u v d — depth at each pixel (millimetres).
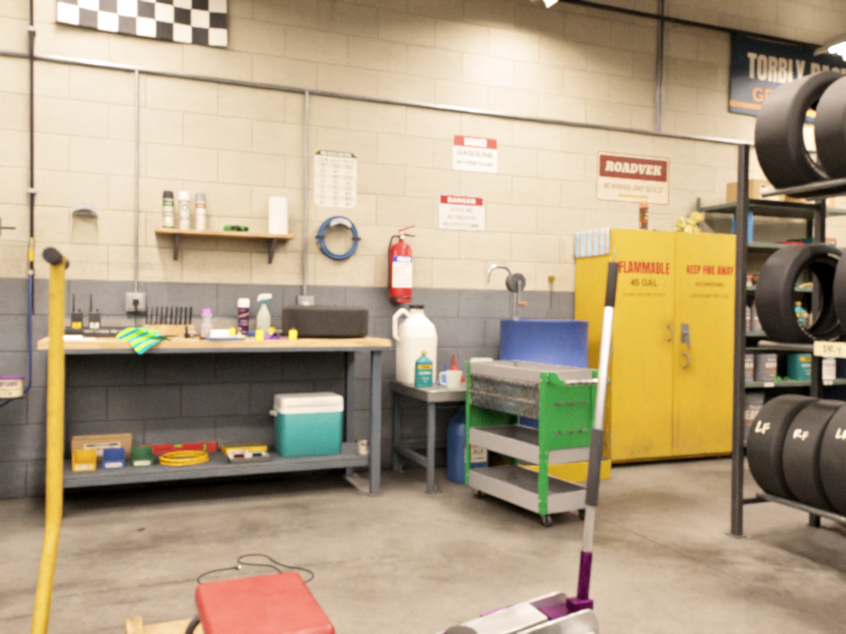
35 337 4246
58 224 4279
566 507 3812
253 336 4486
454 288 5211
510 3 5335
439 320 5172
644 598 2871
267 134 4710
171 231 4314
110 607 2727
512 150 5362
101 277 4367
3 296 4184
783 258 3535
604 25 5634
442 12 5141
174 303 4519
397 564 3202
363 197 4952
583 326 4856
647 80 5790
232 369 4654
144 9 4397
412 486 4585
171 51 4490
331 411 4402
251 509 4031
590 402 3879
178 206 4519
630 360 5194
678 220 5633
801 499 3447
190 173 4541
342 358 4917
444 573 3102
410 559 3267
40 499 4202
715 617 2709
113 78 4374
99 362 4371
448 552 3366
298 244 4795
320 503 4167
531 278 5439
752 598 2894
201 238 4571
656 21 5810
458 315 5226
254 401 4708
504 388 4023
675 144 5901
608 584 3008
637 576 3104
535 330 4768
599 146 5638
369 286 4978
